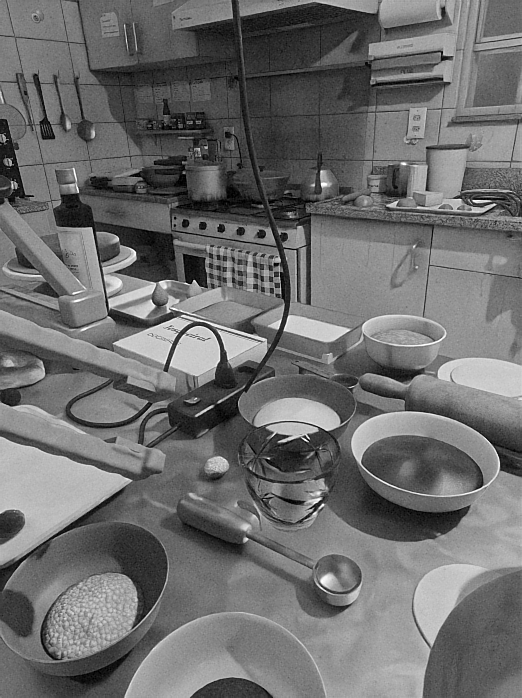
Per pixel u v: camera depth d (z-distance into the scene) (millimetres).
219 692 333
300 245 2115
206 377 692
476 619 293
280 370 774
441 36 1924
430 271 1819
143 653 375
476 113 2056
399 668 358
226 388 658
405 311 1937
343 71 2318
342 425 554
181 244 2454
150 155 3328
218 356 730
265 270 2159
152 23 2547
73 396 726
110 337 814
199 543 466
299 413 608
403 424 572
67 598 402
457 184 2018
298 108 2525
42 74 2784
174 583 428
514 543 454
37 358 795
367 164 2395
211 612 402
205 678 345
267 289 2187
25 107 2756
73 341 327
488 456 508
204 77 2829
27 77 2730
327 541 463
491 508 494
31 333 306
